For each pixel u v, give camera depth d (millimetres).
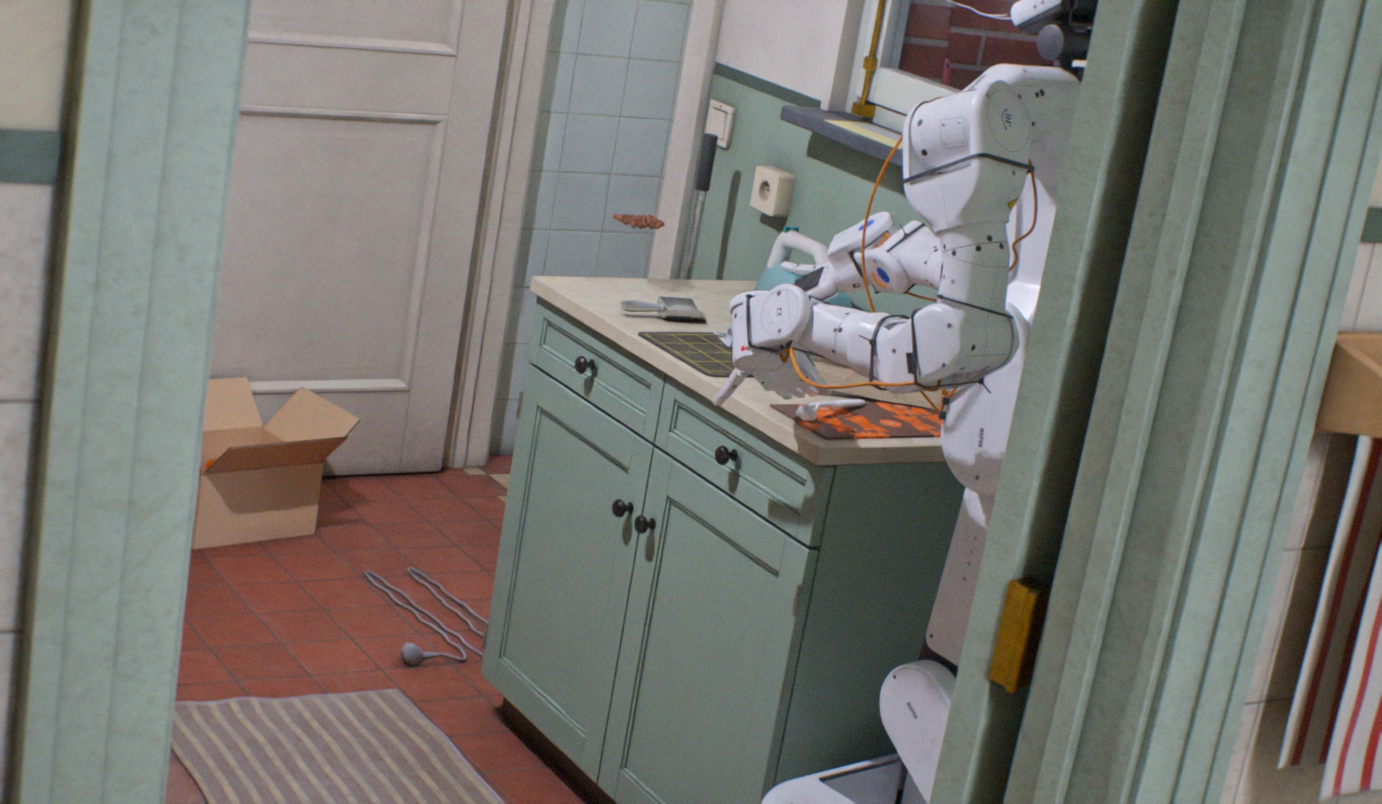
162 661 1406
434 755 3983
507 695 4091
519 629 4066
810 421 3345
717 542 3508
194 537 4761
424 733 4062
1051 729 2013
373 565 4854
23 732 1363
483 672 4171
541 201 5570
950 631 3136
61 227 1286
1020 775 2067
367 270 5230
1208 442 1864
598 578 3823
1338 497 1979
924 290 3909
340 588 4696
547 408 3954
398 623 4567
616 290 3967
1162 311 1891
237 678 4181
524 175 5429
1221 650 1933
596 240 5690
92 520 1344
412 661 4364
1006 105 2793
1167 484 1904
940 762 2154
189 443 1368
